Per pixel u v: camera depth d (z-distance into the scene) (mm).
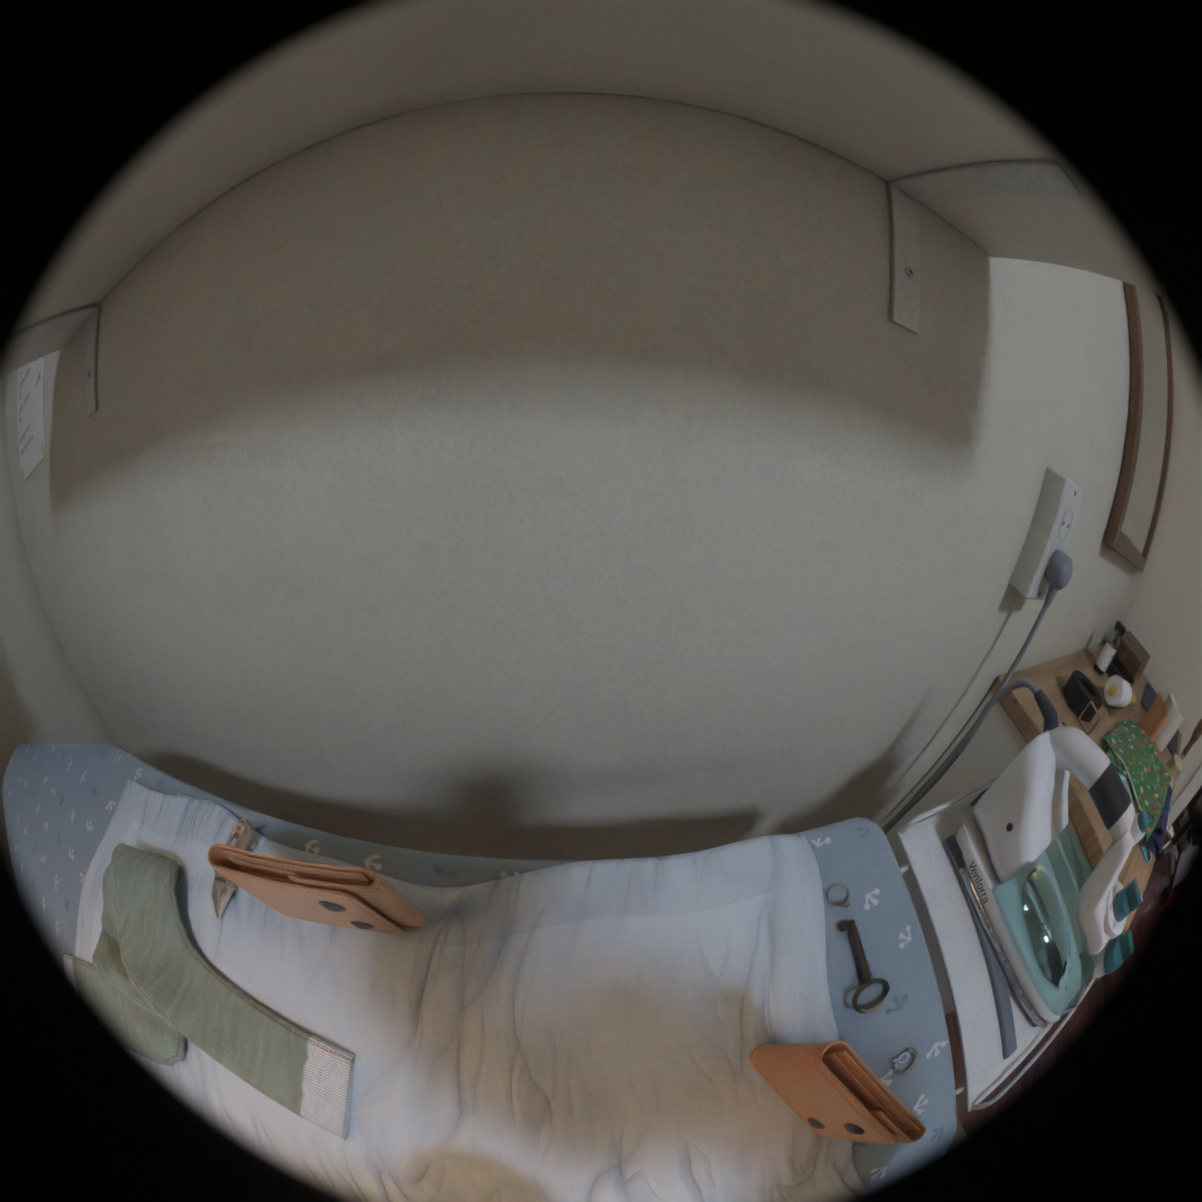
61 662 222
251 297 117
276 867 129
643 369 175
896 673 312
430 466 194
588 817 395
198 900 124
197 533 191
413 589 233
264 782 368
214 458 166
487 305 151
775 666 288
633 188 118
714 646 272
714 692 298
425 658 263
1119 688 219
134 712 305
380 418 176
